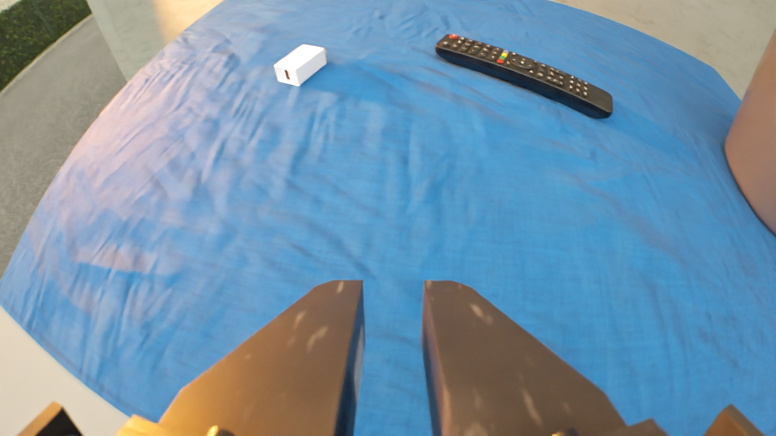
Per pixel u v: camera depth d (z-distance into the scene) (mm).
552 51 388
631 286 197
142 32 830
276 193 243
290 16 449
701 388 143
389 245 218
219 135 283
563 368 59
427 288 99
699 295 187
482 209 235
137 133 296
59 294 180
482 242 219
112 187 250
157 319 182
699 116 340
